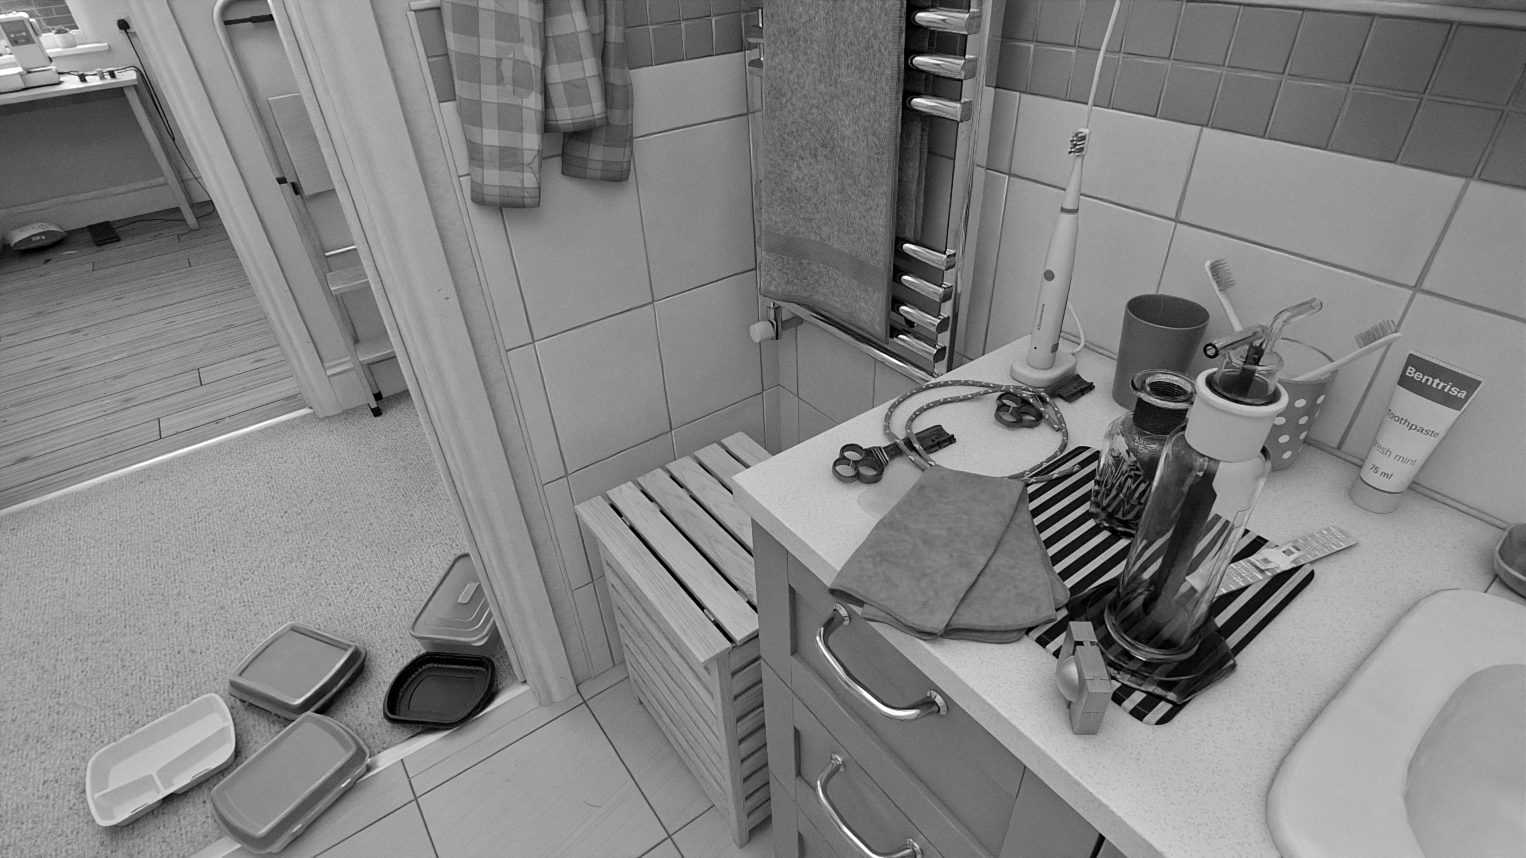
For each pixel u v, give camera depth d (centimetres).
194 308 312.2
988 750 53.9
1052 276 73.4
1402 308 60.5
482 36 86.5
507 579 129.0
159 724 145.1
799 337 135.1
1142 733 47.1
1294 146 62.5
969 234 86.7
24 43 337.4
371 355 227.4
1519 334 55.0
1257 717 47.6
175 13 176.8
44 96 334.9
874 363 120.4
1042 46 77.4
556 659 143.8
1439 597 52.8
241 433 233.0
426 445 223.9
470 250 101.3
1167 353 70.1
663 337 125.7
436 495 204.6
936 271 101.6
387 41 85.0
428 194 95.0
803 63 92.4
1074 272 84.3
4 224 387.8
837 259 102.4
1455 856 50.2
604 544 112.1
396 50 85.9
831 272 104.6
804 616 73.0
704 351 132.3
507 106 91.4
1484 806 52.3
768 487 68.3
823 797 74.1
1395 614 53.6
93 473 219.7
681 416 135.9
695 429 139.4
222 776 139.4
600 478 131.4
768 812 124.9
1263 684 49.5
